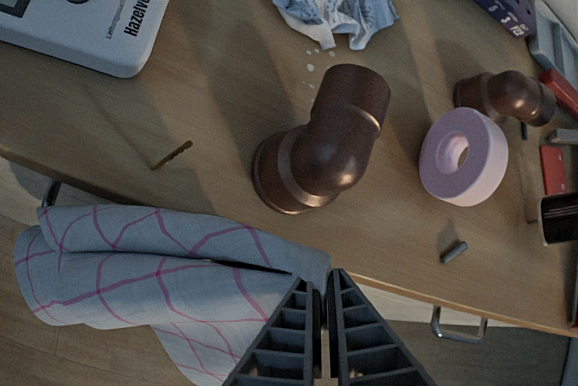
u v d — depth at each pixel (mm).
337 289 126
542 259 439
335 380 1300
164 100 255
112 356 990
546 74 487
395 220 331
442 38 403
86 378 944
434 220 353
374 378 89
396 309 651
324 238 296
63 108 223
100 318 174
